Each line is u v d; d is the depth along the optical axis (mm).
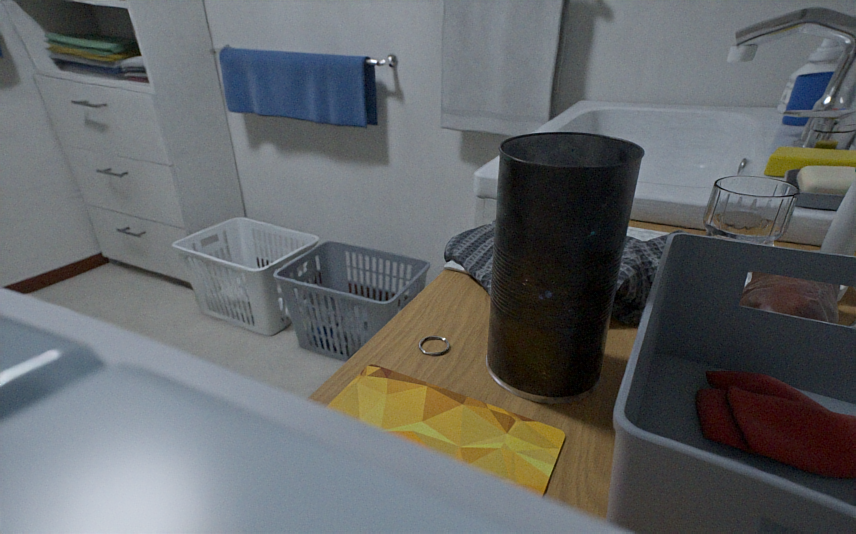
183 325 2006
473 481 120
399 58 1672
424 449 129
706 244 437
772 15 1227
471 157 1691
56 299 2194
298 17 1788
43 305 192
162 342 1909
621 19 1348
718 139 1263
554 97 1451
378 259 1891
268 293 1830
